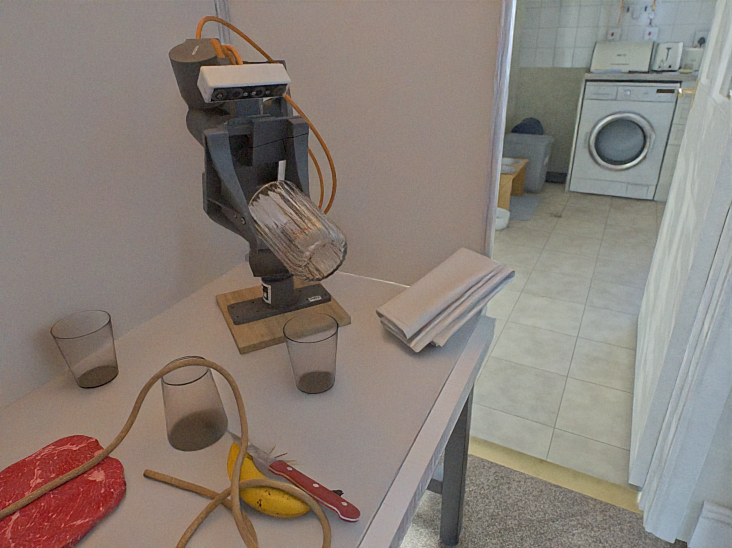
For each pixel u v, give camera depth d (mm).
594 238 3140
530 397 1808
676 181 1889
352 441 683
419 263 1056
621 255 2899
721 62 1337
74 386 805
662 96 3467
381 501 596
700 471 1196
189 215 1040
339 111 996
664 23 3739
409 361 844
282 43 992
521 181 3884
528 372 1939
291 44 984
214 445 682
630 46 3614
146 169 923
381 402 753
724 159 1032
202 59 517
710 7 3580
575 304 2403
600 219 3444
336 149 1034
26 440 699
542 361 2001
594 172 3870
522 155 3949
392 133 965
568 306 2387
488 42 824
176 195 999
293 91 1024
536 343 2115
